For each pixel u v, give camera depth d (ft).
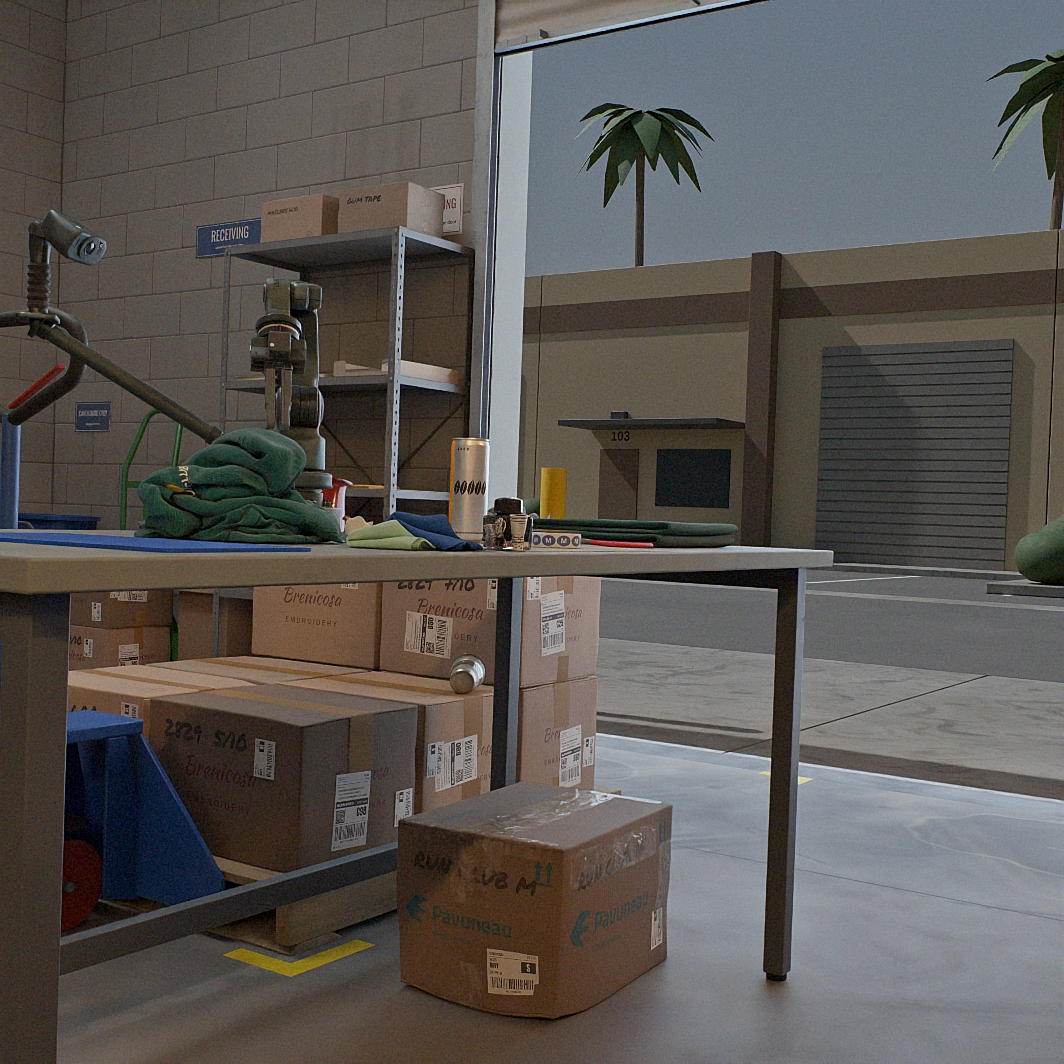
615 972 7.620
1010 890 10.151
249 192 19.315
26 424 21.468
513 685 9.136
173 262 20.256
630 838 7.732
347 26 18.238
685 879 10.133
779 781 7.943
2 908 3.621
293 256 17.778
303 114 18.710
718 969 8.129
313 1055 6.642
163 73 20.415
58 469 21.843
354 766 8.716
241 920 8.564
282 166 18.933
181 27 20.187
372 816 8.887
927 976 8.138
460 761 9.678
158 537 5.290
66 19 21.828
